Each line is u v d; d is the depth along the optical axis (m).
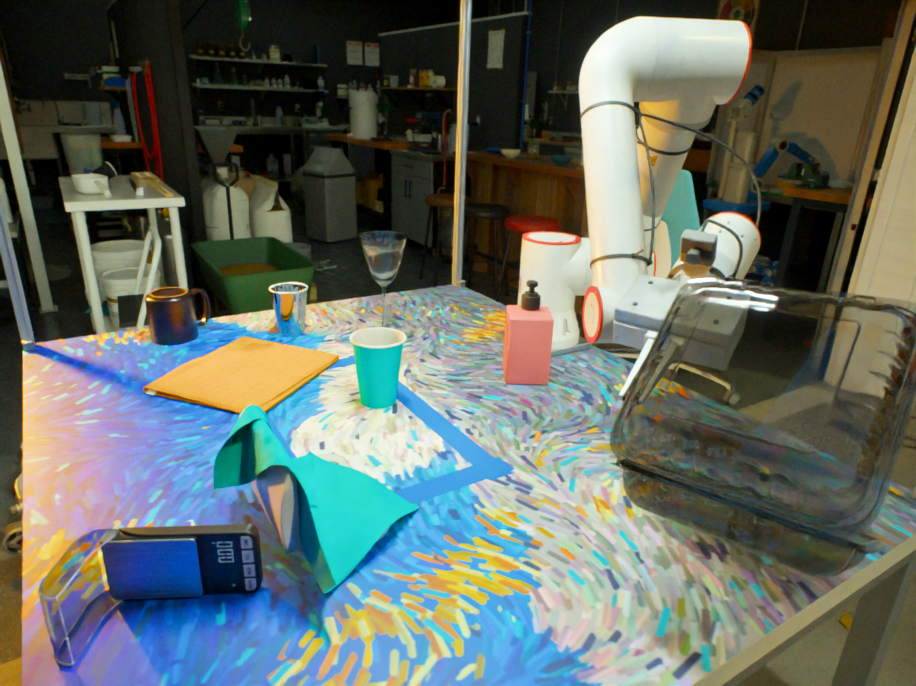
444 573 0.673
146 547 0.601
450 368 1.188
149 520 0.741
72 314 3.845
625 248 0.851
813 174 3.479
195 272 3.930
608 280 0.851
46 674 0.544
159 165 4.477
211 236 4.057
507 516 0.769
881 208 2.884
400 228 5.876
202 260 3.407
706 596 0.654
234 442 0.730
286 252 3.575
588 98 0.911
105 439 0.908
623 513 0.782
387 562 0.686
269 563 0.679
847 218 3.086
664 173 1.060
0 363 3.137
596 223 0.877
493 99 5.387
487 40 5.324
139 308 2.543
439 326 1.407
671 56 0.900
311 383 1.106
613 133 0.883
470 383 1.128
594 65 0.909
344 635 0.592
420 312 1.495
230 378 1.087
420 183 5.411
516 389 1.110
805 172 3.512
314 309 1.490
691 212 2.648
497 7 8.422
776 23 5.386
